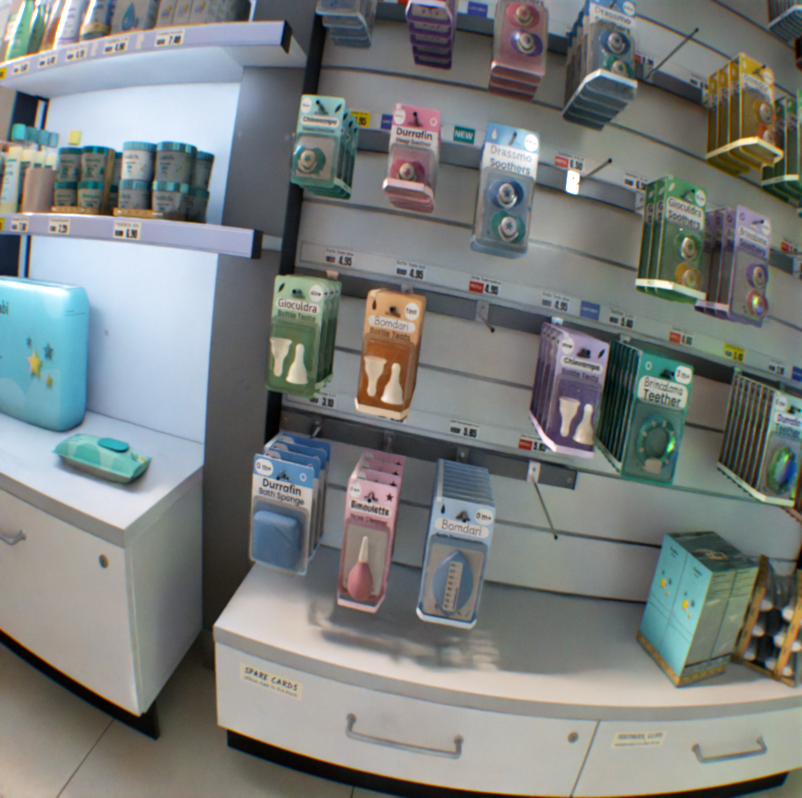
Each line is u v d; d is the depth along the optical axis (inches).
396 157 28.66
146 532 30.99
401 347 30.14
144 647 31.14
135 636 29.97
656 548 40.49
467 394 40.35
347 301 40.29
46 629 30.45
